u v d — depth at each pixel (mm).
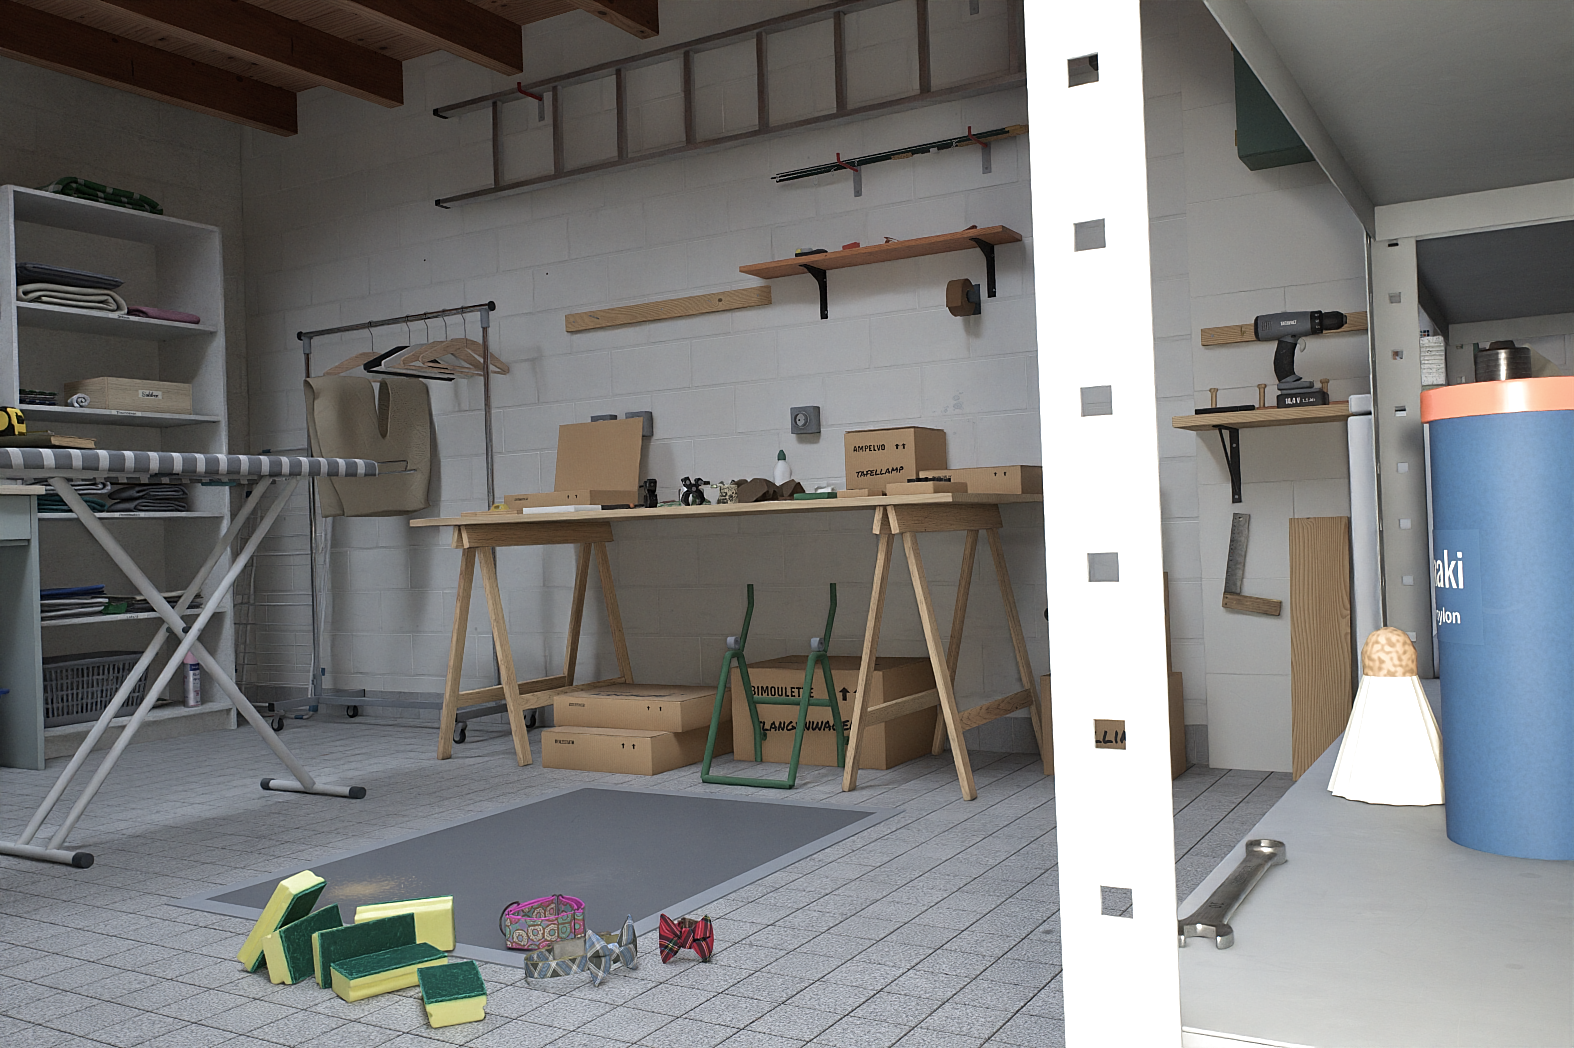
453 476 4952
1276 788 3202
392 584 5120
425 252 5019
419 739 4524
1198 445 3503
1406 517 1161
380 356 4621
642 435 4450
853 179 4084
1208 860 2558
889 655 4035
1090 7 396
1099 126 395
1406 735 674
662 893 2455
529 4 4578
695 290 4392
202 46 4849
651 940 2183
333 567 5288
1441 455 588
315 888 2117
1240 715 3453
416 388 4955
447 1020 1828
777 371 4233
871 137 4056
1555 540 555
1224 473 3469
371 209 5166
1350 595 3315
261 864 2811
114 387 4667
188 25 4277
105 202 4680
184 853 2941
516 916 2150
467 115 4904
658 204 4465
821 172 4108
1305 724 3277
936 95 3847
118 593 4998
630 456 4386
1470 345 1938
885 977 1962
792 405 4204
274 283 5457
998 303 3850
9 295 4319
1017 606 3825
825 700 3639
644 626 4507
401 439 4890
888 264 4028
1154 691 387
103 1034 1847
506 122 4807
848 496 3291
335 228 5269
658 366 4469
